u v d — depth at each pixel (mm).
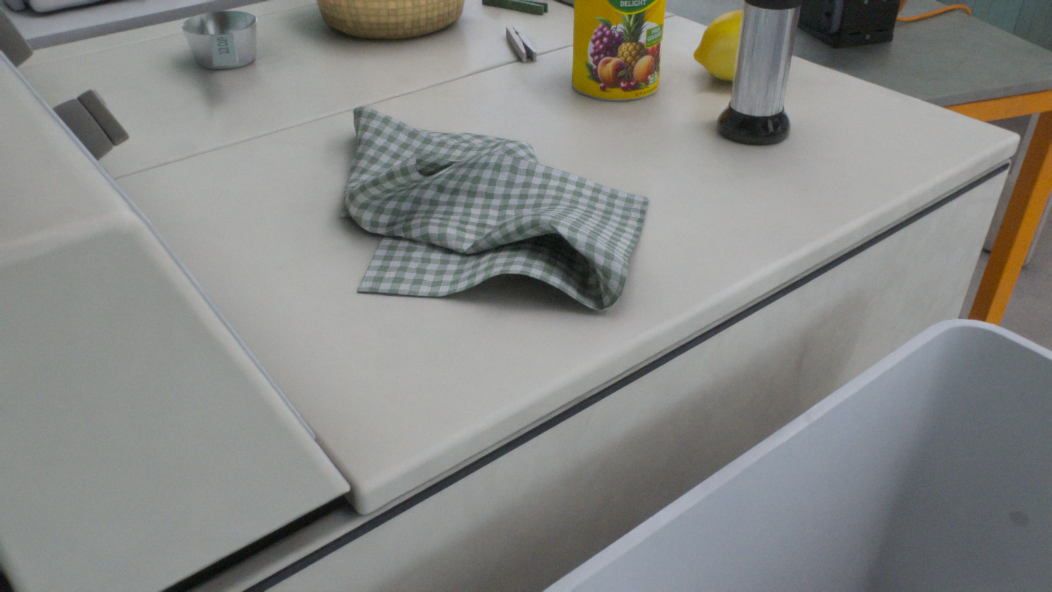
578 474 508
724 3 1332
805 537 587
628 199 607
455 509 449
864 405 559
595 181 633
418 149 638
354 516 412
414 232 560
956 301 772
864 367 708
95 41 869
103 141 529
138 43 864
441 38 873
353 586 426
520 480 474
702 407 566
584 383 470
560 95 758
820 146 677
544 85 776
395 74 797
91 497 310
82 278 272
